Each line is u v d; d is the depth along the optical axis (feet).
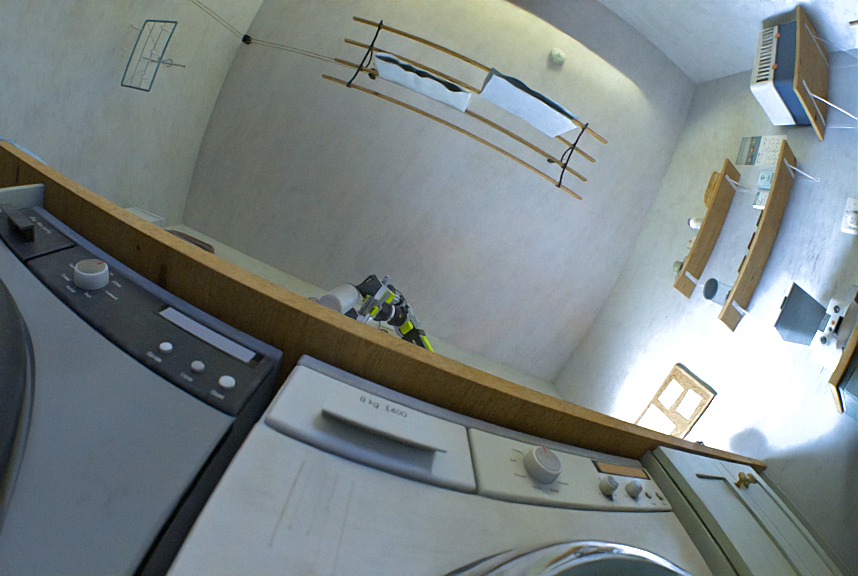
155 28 2.455
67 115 1.867
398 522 0.645
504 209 5.853
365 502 0.663
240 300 1.090
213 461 0.638
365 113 5.214
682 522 0.963
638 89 4.908
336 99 5.097
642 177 5.572
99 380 0.528
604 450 1.397
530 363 6.991
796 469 1.464
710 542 0.757
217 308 1.100
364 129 5.317
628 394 4.768
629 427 1.421
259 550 0.429
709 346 3.459
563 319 6.638
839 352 1.161
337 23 4.536
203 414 0.677
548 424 1.307
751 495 1.122
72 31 1.227
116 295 0.801
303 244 6.018
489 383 1.252
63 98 1.670
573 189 5.707
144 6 2.000
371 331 1.220
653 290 5.091
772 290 2.577
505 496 0.856
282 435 0.735
